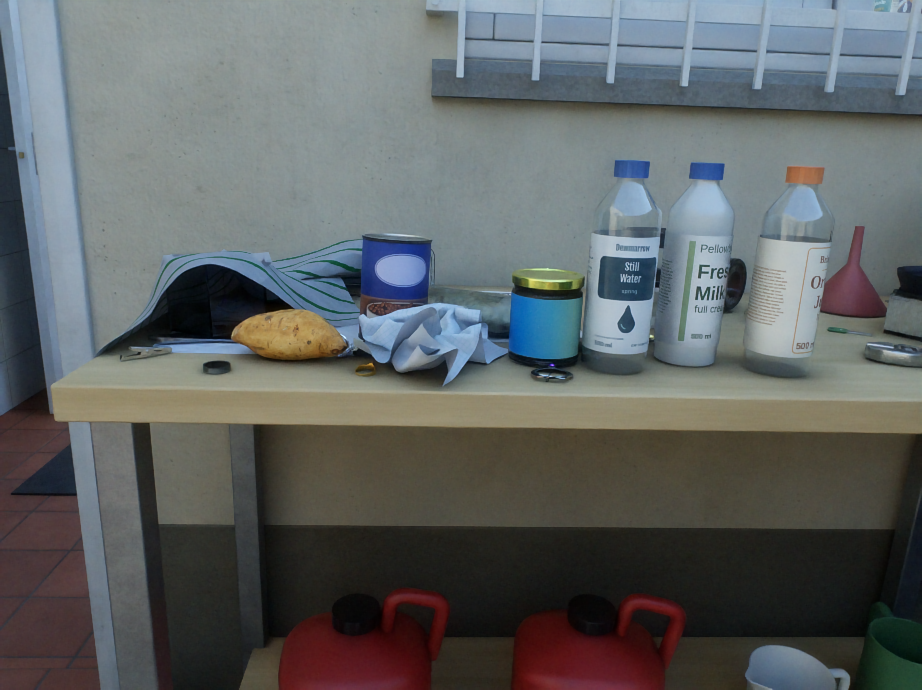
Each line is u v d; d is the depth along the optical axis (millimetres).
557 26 1051
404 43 1035
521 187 1098
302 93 1048
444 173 1088
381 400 628
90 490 1187
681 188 1110
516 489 1237
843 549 1297
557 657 957
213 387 620
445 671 1187
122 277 1108
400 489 1228
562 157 1089
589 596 1014
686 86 1042
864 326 940
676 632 979
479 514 1247
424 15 1026
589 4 997
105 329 1129
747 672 1017
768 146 1098
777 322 691
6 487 2211
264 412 627
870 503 1276
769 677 1086
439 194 1096
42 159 1045
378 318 726
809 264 671
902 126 1099
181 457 1194
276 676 1163
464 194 1097
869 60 1084
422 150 1077
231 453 1128
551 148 1085
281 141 1064
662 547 1279
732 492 1258
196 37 1021
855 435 1238
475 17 1043
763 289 696
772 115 1086
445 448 1211
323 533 1241
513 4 992
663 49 1067
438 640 990
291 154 1070
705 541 1279
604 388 653
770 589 1313
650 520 1266
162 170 1068
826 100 1057
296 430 1190
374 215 1100
